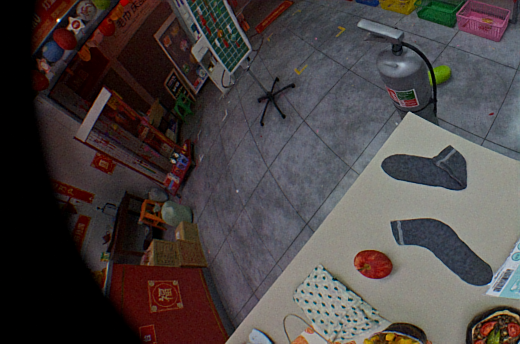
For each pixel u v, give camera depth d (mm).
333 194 969
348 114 1387
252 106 1461
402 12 2139
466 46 1740
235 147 1098
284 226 712
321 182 1019
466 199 349
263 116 1327
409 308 151
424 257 258
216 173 813
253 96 1555
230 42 866
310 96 1520
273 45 2141
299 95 1534
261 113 1402
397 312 139
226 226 458
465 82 1496
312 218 818
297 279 150
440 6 2153
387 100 1450
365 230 301
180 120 1128
